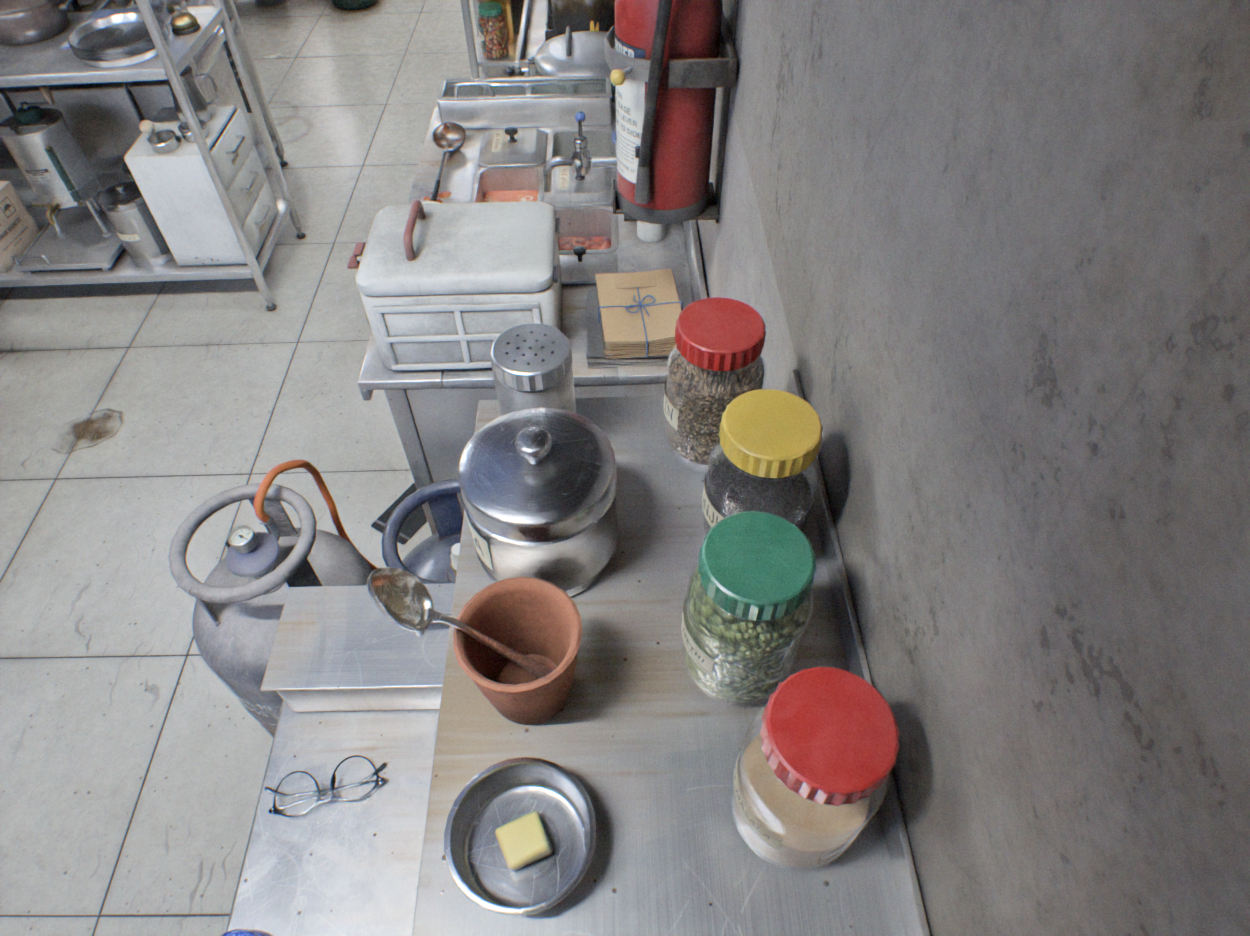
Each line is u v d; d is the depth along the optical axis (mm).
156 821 1718
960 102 377
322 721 1016
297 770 975
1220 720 221
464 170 1831
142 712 1880
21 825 1709
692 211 1184
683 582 621
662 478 689
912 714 464
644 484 685
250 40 4421
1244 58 205
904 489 469
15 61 2250
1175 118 232
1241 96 206
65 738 1837
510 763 499
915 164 437
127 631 2020
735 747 537
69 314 2853
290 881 894
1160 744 247
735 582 463
